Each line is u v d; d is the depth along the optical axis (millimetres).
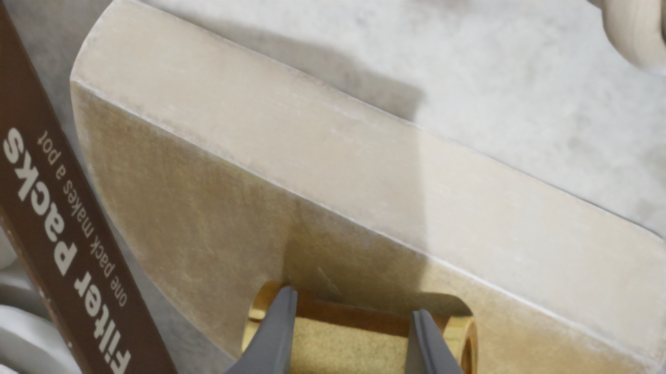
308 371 188
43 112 243
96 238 263
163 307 284
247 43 210
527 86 190
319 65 207
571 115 190
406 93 202
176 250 219
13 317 293
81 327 256
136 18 211
